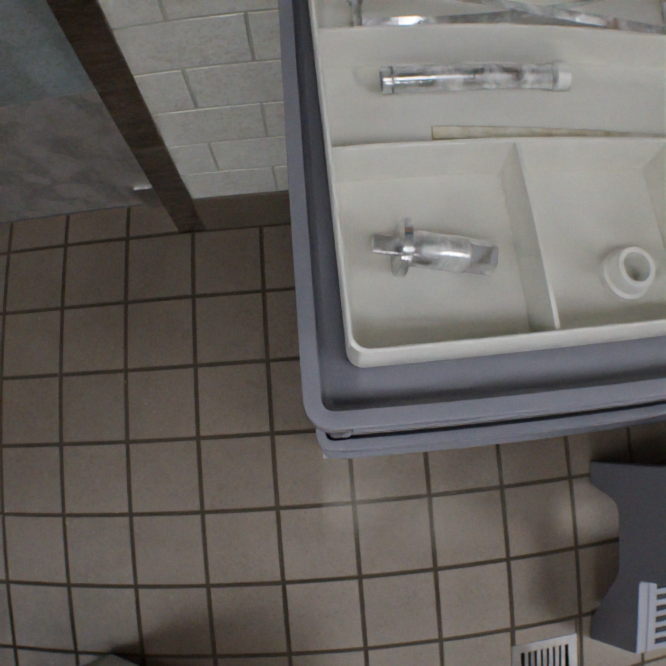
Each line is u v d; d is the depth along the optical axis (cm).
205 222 128.1
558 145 40.6
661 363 41.1
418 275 42.4
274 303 128.1
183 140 96.5
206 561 115.3
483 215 43.5
